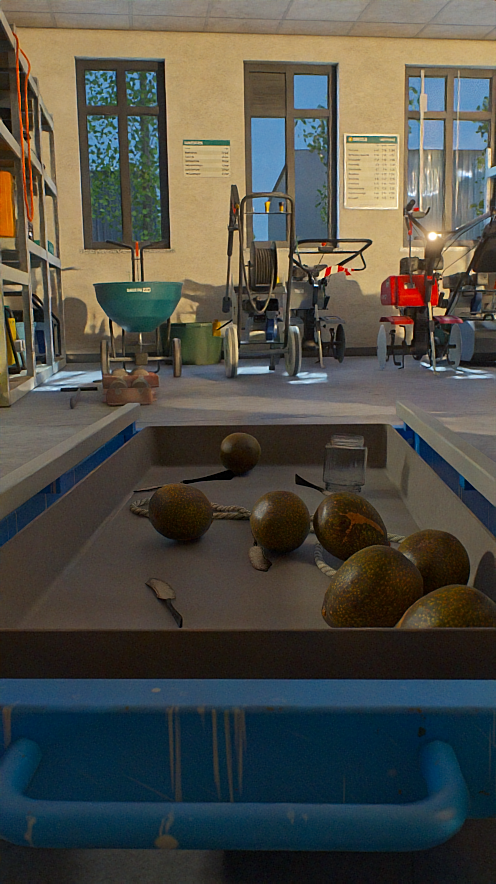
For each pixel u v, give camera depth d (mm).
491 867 623
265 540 947
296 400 3863
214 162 6968
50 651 558
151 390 3841
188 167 6946
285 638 549
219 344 6670
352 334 7360
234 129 6952
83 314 7019
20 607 778
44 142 6766
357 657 550
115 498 1216
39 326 5909
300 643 549
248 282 5162
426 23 6673
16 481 850
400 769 474
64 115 6755
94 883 613
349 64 6997
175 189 6963
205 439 1538
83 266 6959
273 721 472
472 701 475
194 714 473
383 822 400
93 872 625
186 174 6952
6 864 636
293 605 808
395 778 475
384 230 7255
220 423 3115
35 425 3145
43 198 5516
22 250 4619
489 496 838
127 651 555
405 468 1279
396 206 7230
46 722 478
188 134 6909
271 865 629
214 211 7034
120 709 475
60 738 479
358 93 7044
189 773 479
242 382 4884
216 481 1403
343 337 6475
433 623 596
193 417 3305
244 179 7027
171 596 827
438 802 411
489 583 752
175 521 989
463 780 434
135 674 560
